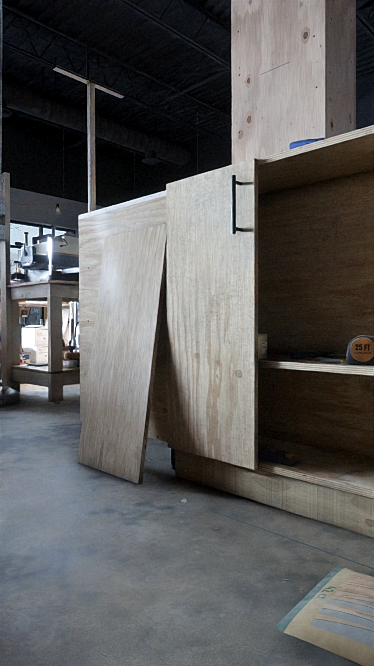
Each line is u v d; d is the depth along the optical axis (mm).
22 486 1496
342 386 1426
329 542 1107
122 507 1324
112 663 714
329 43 1480
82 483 1524
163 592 904
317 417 1486
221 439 1393
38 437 2141
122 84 8058
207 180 1409
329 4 1477
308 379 1505
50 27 5735
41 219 10286
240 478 1391
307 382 1508
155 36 6641
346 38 1564
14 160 9821
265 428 1624
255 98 1644
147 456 1831
